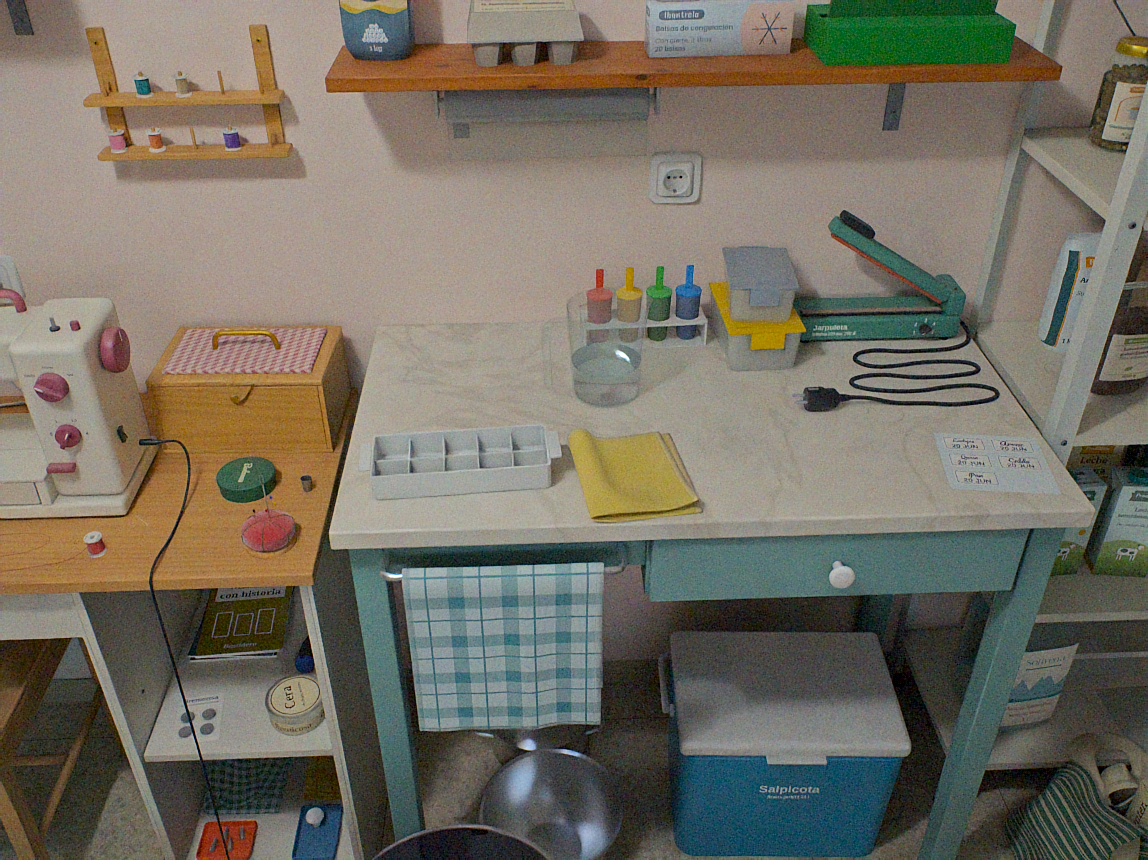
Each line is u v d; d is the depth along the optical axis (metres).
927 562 1.411
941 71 1.411
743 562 1.397
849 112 1.610
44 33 1.498
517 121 1.509
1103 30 1.557
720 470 1.433
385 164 1.626
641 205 1.681
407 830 1.716
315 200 1.654
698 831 1.899
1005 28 1.401
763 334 1.596
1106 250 1.376
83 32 1.499
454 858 1.739
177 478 1.623
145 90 1.510
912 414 1.545
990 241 1.725
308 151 1.609
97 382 1.448
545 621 1.391
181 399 1.619
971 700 1.629
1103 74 1.594
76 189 1.628
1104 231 1.379
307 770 2.002
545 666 1.438
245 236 1.683
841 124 1.620
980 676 1.593
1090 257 1.641
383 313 1.770
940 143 1.644
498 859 1.729
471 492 1.389
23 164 1.602
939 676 2.125
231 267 1.712
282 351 1.660
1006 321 1.829
